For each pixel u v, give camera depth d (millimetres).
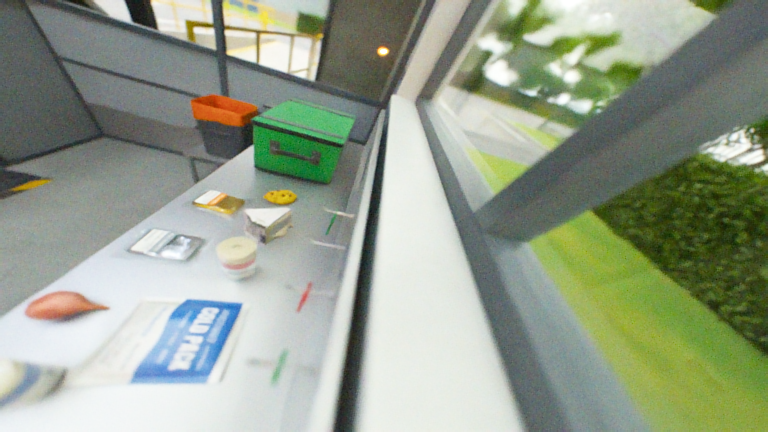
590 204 235
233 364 319
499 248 269
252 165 703
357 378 220
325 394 171
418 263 259
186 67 1336
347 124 733
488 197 377
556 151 228
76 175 1410
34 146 1405
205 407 279
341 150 636
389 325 192
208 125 1298
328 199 677
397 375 165
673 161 190
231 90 1422
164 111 1565
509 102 19228
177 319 322
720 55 141
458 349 193
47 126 1426
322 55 3686
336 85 4078
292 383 313
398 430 141
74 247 1087
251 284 414
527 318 197
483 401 167
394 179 406
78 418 247
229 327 341
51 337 289
